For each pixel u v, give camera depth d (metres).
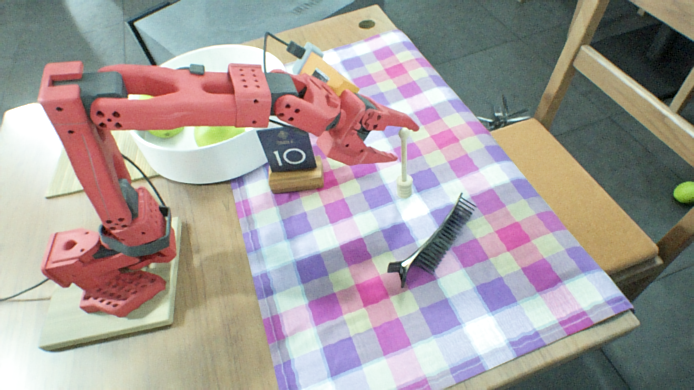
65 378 0.439
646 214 1.337
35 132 0.693
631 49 1.786
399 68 0.694
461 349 0.416
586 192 0.850
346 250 0.497
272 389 0.412
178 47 1.378
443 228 0.478
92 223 0.563
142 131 0.636
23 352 0.461
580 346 0.407
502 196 0.517
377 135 0.607
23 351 0.462
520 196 0.513
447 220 0.480
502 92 1.750
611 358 1.093
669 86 1.630
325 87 0.418
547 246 0.468
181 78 0.347
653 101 0.733
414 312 0.443
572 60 0.872
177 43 1.394
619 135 1.545
